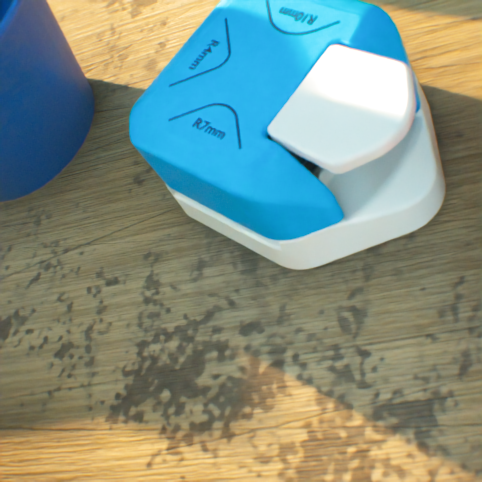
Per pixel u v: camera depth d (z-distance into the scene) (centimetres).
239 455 17.0
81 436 18.9
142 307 20.1
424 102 18.7
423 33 21.0
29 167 22.9
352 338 17.4
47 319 21.2
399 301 17.4
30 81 21.1
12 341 21.3
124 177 22.7
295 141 16.3
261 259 19.4
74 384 19.7
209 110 17.7
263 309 18.7
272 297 18.7
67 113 23.0
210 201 18.3
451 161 18.6
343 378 17.0
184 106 18.1
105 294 20.8
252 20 18.7
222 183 16.6
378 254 18.2
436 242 17.7
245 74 17.8
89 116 24.3
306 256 18.1
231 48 18.5
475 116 19.0
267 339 18.2
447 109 19.4
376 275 17.9
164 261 20.6
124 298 20.5
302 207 16.7
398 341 16.9
